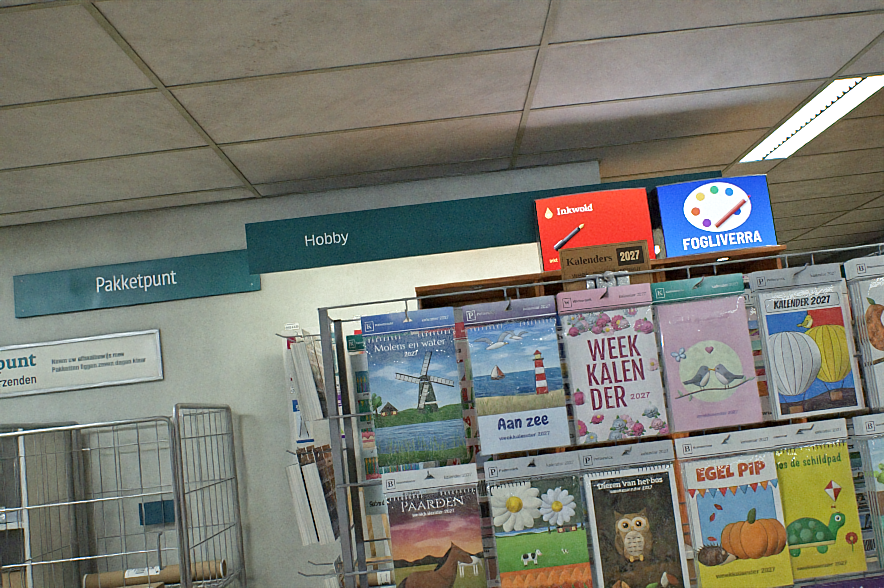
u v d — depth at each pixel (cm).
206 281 403.7
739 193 352.6
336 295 405.0
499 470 188.8
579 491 188.0
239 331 402.8
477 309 194.5
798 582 220.3
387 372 191.1
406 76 283.8
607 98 328.1
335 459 195.2
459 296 377.7
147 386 399.5
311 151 350.6
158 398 398.8
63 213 397.7
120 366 400.0
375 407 190.0
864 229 735.8
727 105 353.1
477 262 407.1
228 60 255.3
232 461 390.4
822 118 387.3
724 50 292.6
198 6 220.7
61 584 369.3
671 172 456.0
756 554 183.7
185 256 405.2
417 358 191.6
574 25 259.2
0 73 244.9
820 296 194.5
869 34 292.4
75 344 401.2
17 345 400.4
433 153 373.0
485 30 255.6
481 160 390.8
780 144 424.0
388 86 290.6
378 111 313.5
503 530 186.8
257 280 403.8
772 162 459.3
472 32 255.9
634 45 279.7
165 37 235.6
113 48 238.3
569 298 192.2
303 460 202.8
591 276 201.0
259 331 402.8
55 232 408.6
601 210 351.1
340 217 364.8
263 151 343.3
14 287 403.2
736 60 303.3
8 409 398.0
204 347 401.8
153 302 403.9
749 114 368.9
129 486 393.7
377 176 398.7
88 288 403.2
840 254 871.1
